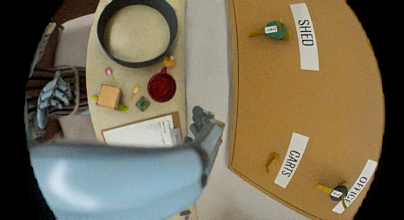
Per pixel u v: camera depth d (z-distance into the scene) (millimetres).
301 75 94
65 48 311
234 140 218
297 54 90
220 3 181
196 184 50
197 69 326
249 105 175
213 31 231
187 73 387
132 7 202
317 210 58
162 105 378
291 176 116
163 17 284
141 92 323
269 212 162
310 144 93
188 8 303
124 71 271
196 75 337
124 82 281
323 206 52
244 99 181
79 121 645
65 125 508
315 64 73
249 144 186
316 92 81
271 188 146
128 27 229
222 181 312
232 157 230
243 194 236
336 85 55
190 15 301
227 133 262
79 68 308
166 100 306
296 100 107
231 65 213
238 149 211
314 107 86
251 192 212
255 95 161
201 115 120
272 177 146
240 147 206
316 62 71
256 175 177
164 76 315
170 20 282
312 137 91
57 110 156
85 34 444
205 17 241
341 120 54
